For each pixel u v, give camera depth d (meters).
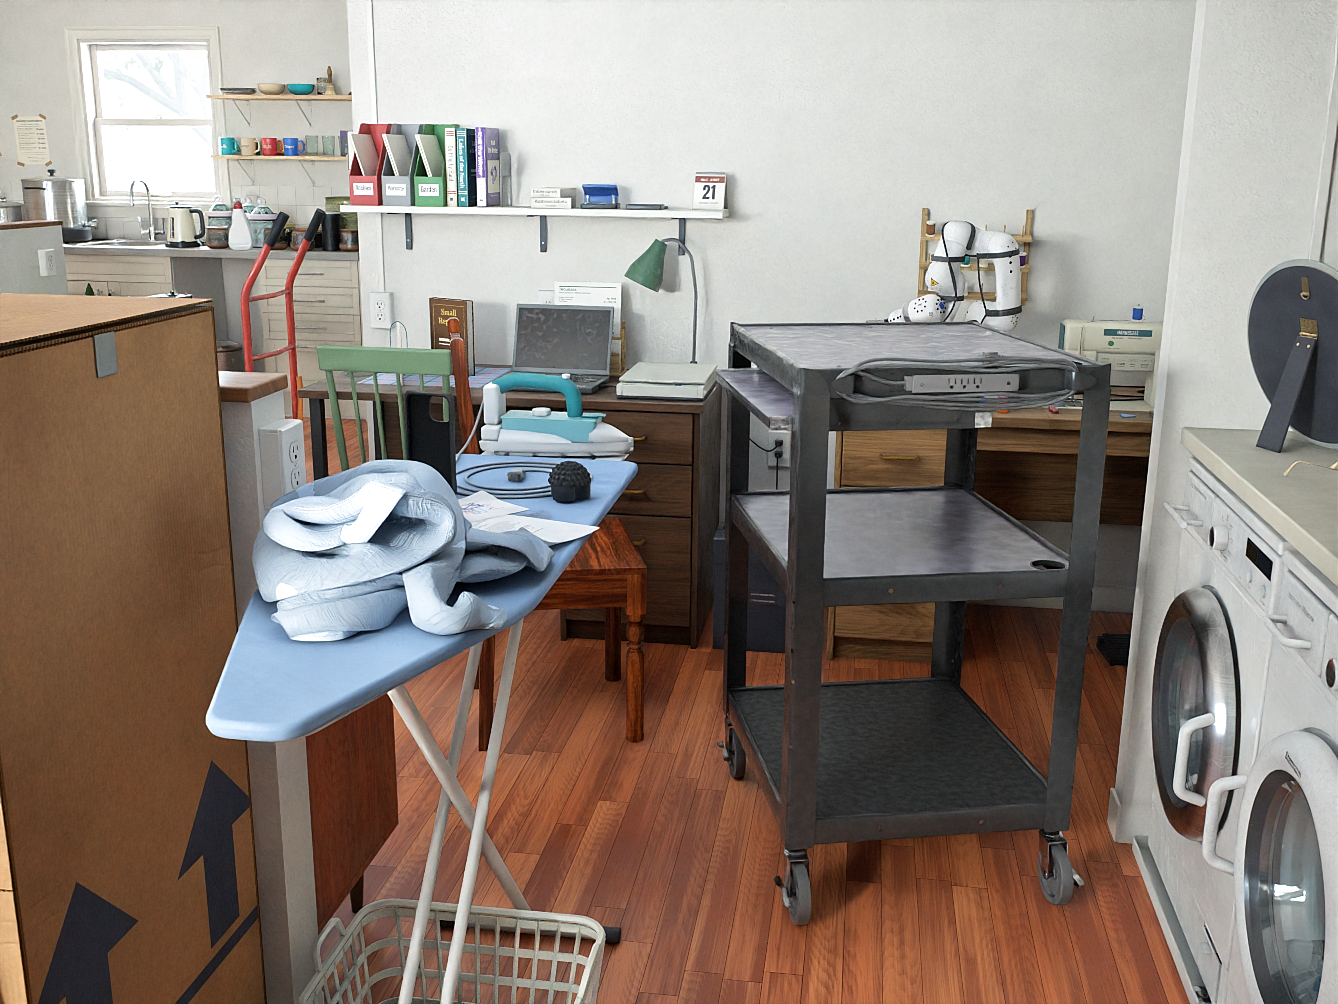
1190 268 2.497
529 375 2.434
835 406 2.322
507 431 2.434
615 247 4.195
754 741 2.802
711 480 4.069
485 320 4.316
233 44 7.326
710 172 4.035
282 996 2.020
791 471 2.332
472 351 4.076
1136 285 3.996
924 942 2.435
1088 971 2.353
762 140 4.049
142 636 1.585
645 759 3.164
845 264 4.105
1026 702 3.525
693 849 2.754
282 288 7.028
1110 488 4.125
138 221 7.652
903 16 3.903
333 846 2.200
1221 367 2.533
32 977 1.400
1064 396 2.311
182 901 1.712
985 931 2.472
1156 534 2.630
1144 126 3.883
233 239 7.004
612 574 3.134
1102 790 3.035
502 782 3.039
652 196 4.139
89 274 7.166
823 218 4.080
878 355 2.455
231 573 1.805
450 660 3.772
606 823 2.857
